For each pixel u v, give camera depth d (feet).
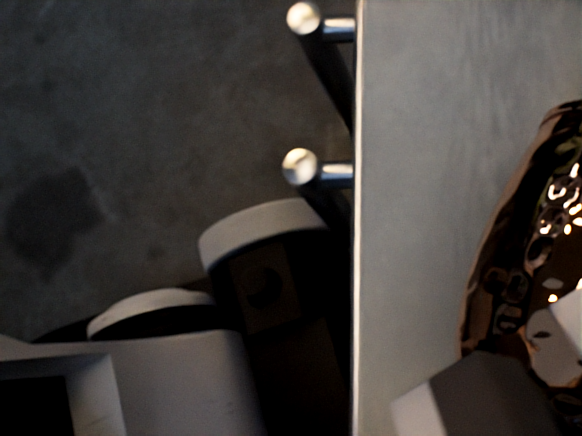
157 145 4.787
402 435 0.190
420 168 1.267
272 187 4.554
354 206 1.322
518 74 1.264
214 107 4.753
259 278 3.585
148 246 4.655
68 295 4.706
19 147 5.009
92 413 2.154
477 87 1.275
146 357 2.209
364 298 1.243
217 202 4.614
